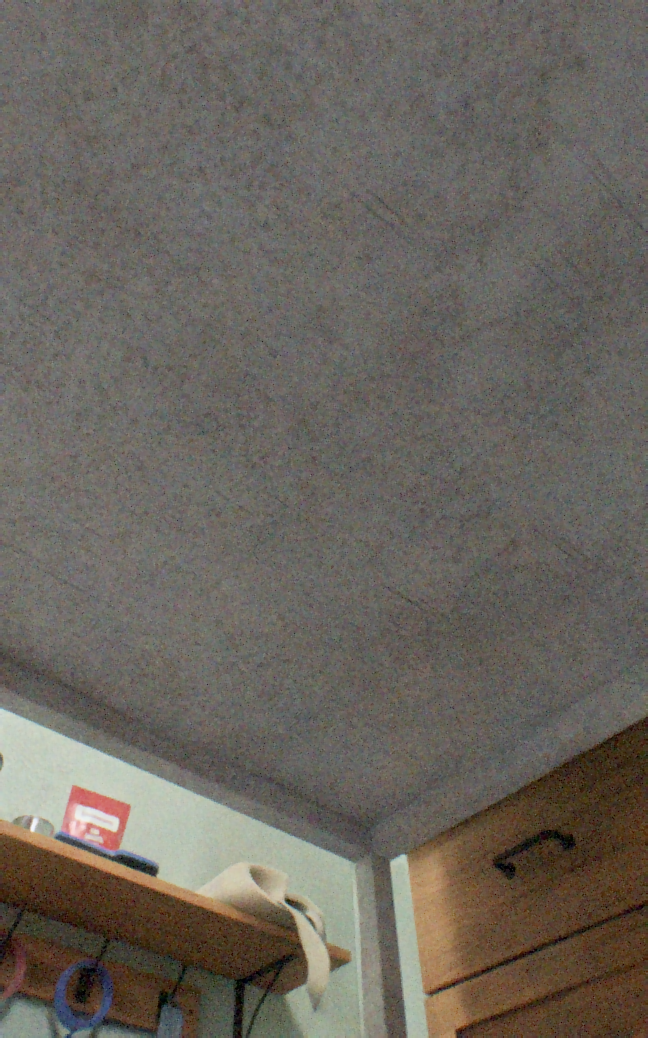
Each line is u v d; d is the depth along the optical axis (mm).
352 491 552
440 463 536
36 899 1317
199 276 453
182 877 1611
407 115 399
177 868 1617
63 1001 1246
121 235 439
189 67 386
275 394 503
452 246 441
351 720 720
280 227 435
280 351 483
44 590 616
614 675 677
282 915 1408
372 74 387
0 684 645
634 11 370
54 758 1595
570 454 531
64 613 632
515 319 469
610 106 396
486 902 913
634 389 499
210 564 597
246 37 378
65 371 493
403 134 405
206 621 637
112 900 1317
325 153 411
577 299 461
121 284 457
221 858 1713
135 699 703
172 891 1311
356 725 725
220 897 1387
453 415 512
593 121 400
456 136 405
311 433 521
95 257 447
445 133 404
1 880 1275
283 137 406
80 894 1304
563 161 413
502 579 605
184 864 1636
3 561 597
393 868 1845
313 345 481
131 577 606
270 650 659
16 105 397
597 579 605
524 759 713
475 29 375
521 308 465
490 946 875
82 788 1485
